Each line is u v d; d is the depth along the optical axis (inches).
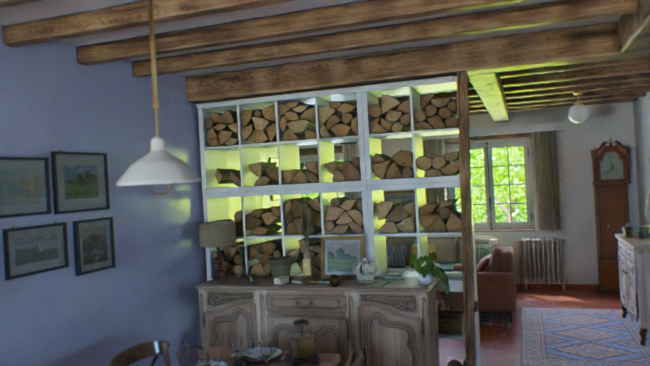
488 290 268.91
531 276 341.00
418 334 155.51
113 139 158.03
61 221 138.85
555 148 332.55
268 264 189.96
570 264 333.72
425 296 155.13
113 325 154.35
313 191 183.54
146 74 165.85
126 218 161.55
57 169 138.11
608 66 195.29
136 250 164.99
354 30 144.55
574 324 258.88
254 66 184.52
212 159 201.42
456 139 353.66
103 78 155.43
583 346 226.77
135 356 135.09
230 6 107.07
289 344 168.60
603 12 125.58
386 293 158.72
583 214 330.85
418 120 172.77
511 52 158.71
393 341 158.15
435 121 171.33
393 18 120.14
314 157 427.18
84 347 143.94
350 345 162.53
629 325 252.60
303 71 179.39
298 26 125.78
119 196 159.21
